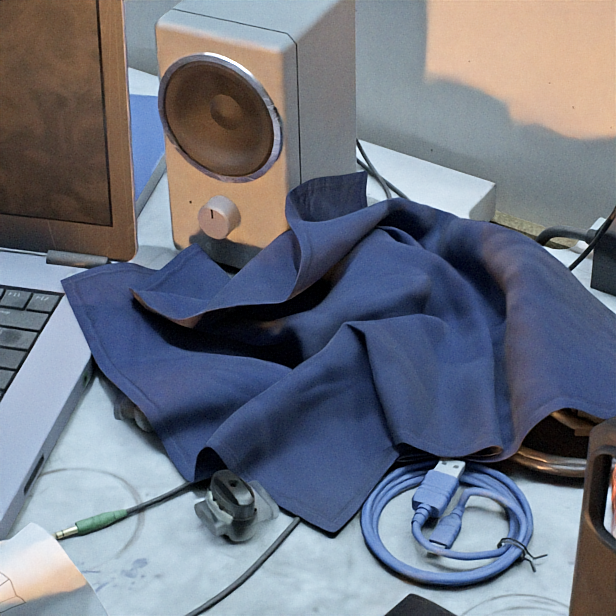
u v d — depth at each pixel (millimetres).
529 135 947
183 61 820
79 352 811
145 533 727
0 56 823
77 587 621
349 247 813
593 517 546
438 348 800
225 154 847
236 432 735
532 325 758
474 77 948
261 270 830
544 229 914
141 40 1095
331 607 688
